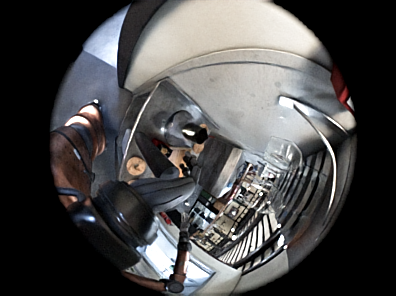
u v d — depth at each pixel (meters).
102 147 0.545
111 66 0.438
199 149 0.609
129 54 0.138
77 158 0.111
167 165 0.169
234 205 7.245
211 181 0.895
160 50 0.140
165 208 0.073
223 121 0.465
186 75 0.220
